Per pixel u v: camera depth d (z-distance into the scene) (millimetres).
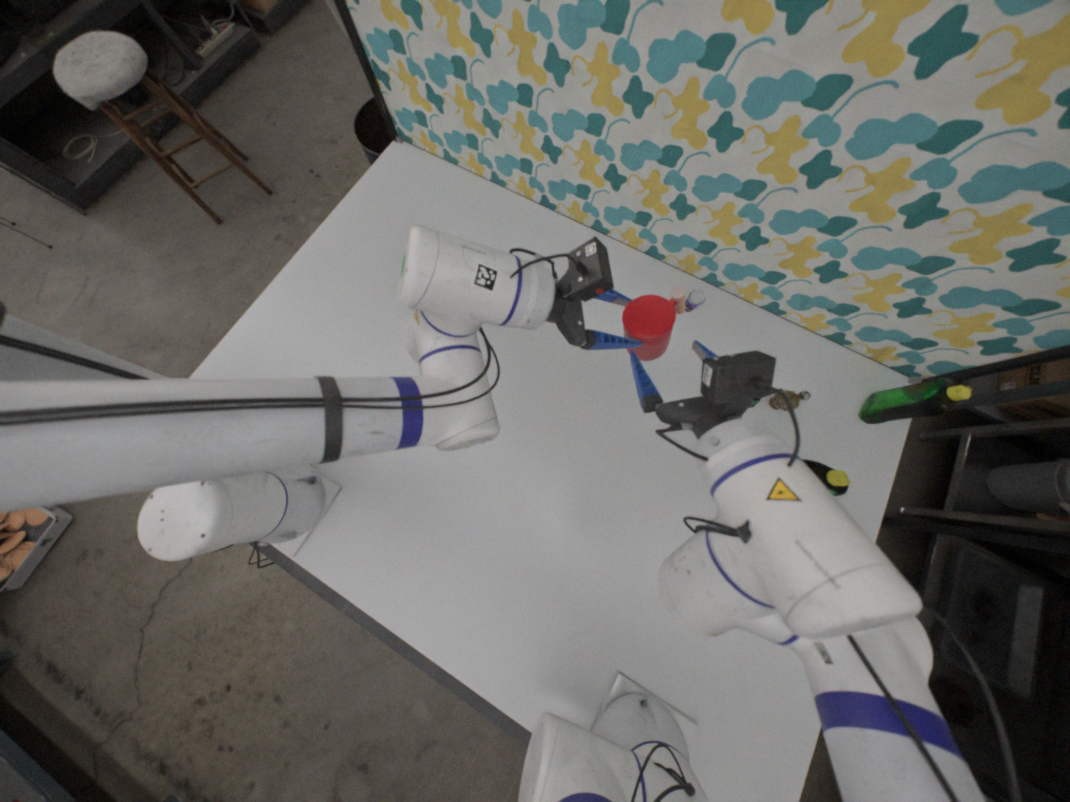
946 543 1303
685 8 552
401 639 813
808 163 647
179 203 2037
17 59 1654
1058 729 1201
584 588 833
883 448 910
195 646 1439
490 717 771
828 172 643
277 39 2393
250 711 1378
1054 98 447
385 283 1060
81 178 1976
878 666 324
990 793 1242
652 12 576
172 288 1888
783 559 289
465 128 1010
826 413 936
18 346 332
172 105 1553
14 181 2097
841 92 543
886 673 319
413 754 1334
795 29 510
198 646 1439
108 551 1541
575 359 987
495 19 712
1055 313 651
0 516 1556
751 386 366
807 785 1294
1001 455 1406
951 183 568
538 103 824
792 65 545
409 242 371
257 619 1463
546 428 936
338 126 2177
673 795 542
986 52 443
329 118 2196
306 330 1022
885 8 454
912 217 636
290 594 1486
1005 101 469
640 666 790
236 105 2236
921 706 300
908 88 503
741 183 741
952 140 526
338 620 1458
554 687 781
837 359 976
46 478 234
